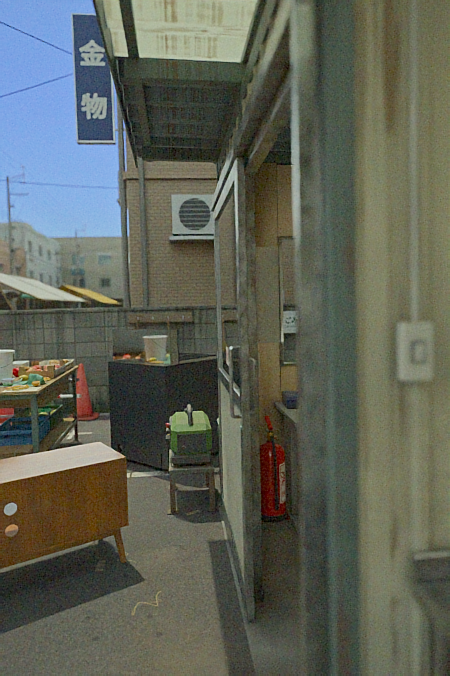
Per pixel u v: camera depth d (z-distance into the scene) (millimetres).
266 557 2766
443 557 1075
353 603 1071
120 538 2751
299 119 1050
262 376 3449
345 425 1047
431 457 1084
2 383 4041
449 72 1043
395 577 1095
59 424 5020
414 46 991
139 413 4382
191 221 7135
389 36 1026
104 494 2665
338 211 1019
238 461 2421
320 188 1063
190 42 2143
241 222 2093
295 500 3209
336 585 1065
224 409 3044
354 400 1045
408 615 1103
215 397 4650
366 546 1084
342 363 1038
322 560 1111
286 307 6954
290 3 1062
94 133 7795
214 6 1897
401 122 1038
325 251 1047
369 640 1097
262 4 1740
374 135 1034
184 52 2168
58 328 6652
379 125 1034
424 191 1041
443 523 1099
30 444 4210
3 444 4189
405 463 1082
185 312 6790
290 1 1062
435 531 1098
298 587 2466
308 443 1092
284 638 2093
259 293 2395
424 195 1041
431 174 1049
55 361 5111
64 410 6714
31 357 6630
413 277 1020
